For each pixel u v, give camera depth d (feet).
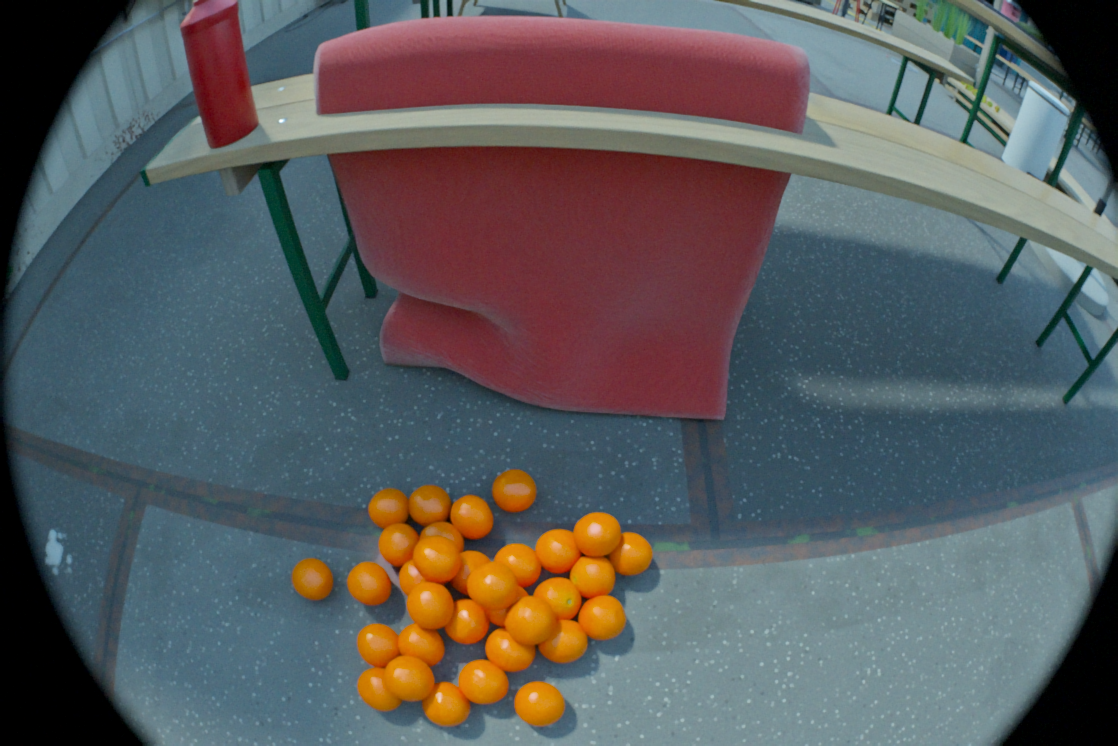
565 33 1.596
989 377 3.097
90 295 3.228
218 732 1.474
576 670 1.944
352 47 1.589
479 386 2.852
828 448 2.688
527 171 1.968
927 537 2.315
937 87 9.297
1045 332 3.262
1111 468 2.508
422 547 1.947
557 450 2.631
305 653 1.854
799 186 4.470
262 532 2.201
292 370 2.847
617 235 2.174
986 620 1.935
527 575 2.067
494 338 2.651
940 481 2.541
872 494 2.501
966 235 4.402
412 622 2.027
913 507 2.439
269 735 1.545
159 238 3.718
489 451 2.606
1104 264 1.732
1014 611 1.930
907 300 3.556
